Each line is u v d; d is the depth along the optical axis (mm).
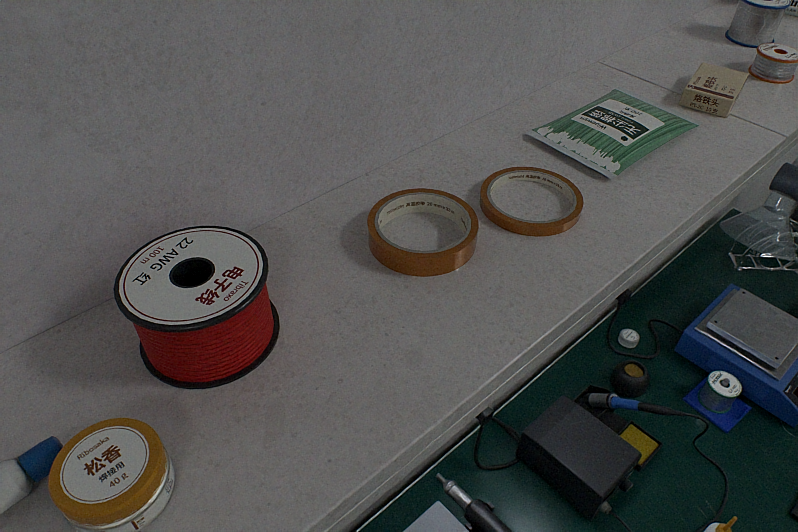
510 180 586
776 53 742
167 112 421
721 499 1070
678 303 1422
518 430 1170
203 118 443
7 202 379
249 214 522
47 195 394
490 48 628
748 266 1519
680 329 1318
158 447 338
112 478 324
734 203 1786
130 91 396
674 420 1189
